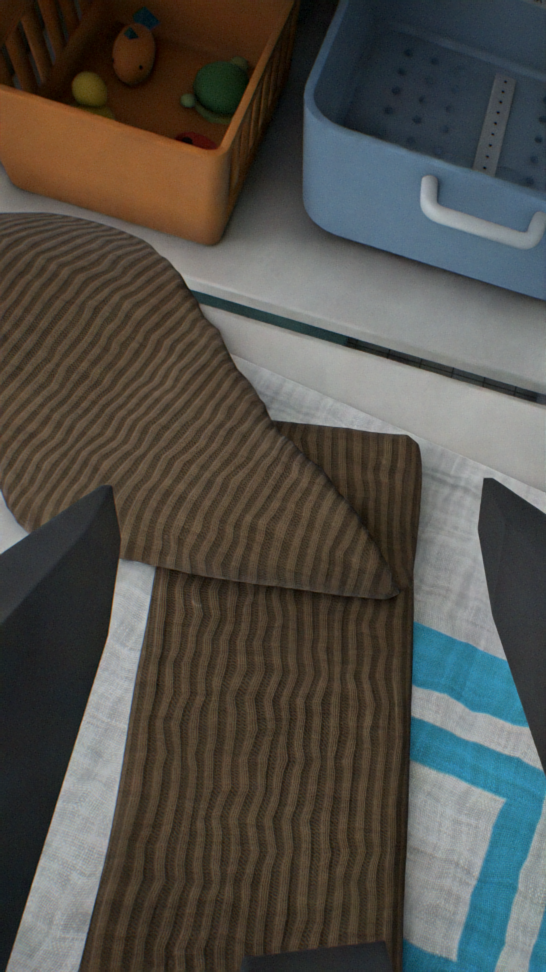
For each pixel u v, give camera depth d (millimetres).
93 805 190
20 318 231
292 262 778
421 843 204
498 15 866
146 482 207
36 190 733
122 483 207
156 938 174
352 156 678
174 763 193
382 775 203
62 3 747
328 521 201
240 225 781
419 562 234
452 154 837
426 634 225
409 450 233
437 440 253
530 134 875
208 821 190
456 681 222
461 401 260
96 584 108
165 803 190
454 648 226
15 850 89
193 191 690
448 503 244
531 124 882
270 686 203
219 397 224
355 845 195
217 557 202
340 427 235
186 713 195
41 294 235
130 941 172
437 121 851
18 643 87
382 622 219
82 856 186
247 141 741
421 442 250
